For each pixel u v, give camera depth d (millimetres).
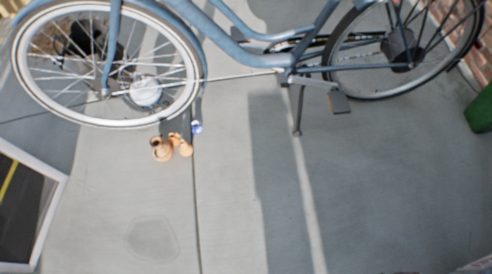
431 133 1113
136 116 1204
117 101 1250
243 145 1120
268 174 1061
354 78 1262
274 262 911
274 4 1539
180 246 944
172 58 1359
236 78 1279
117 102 1247
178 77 1297
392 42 857
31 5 492
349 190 1017
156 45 1413
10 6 1550
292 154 1095
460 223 920
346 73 1277
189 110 1206
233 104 1212
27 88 747
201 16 655
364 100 1164
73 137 1169
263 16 1487
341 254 910
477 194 967
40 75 1384
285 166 1073
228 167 1080
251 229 968
